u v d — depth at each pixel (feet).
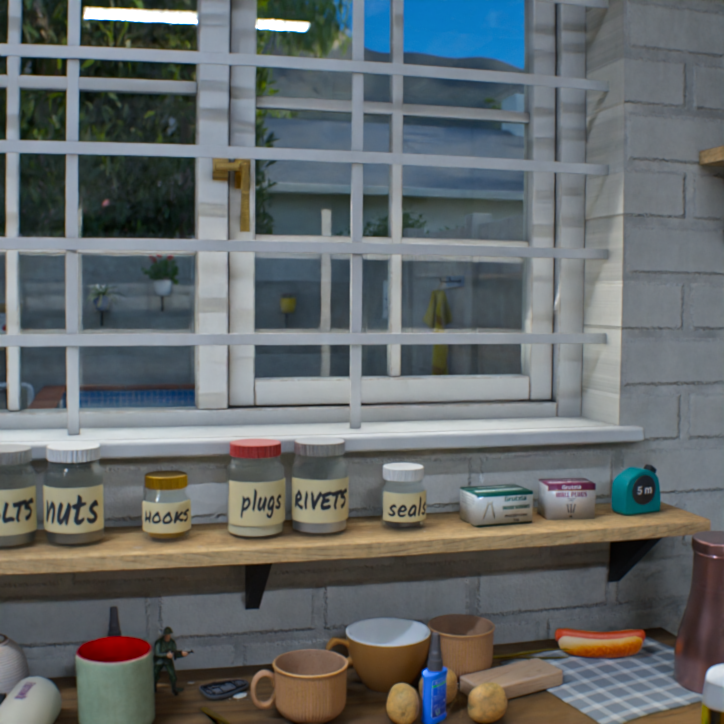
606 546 4.808
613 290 4.814
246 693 4.058
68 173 4.225
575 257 4.820
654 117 4.716
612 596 4.837
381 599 4.538
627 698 3.985
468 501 4.331
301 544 3.945
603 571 4.814
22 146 4.153
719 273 4.862
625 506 4.466
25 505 3.793
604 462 4.772
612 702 3.948
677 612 4.940
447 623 4.386
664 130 4.734
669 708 3.872
